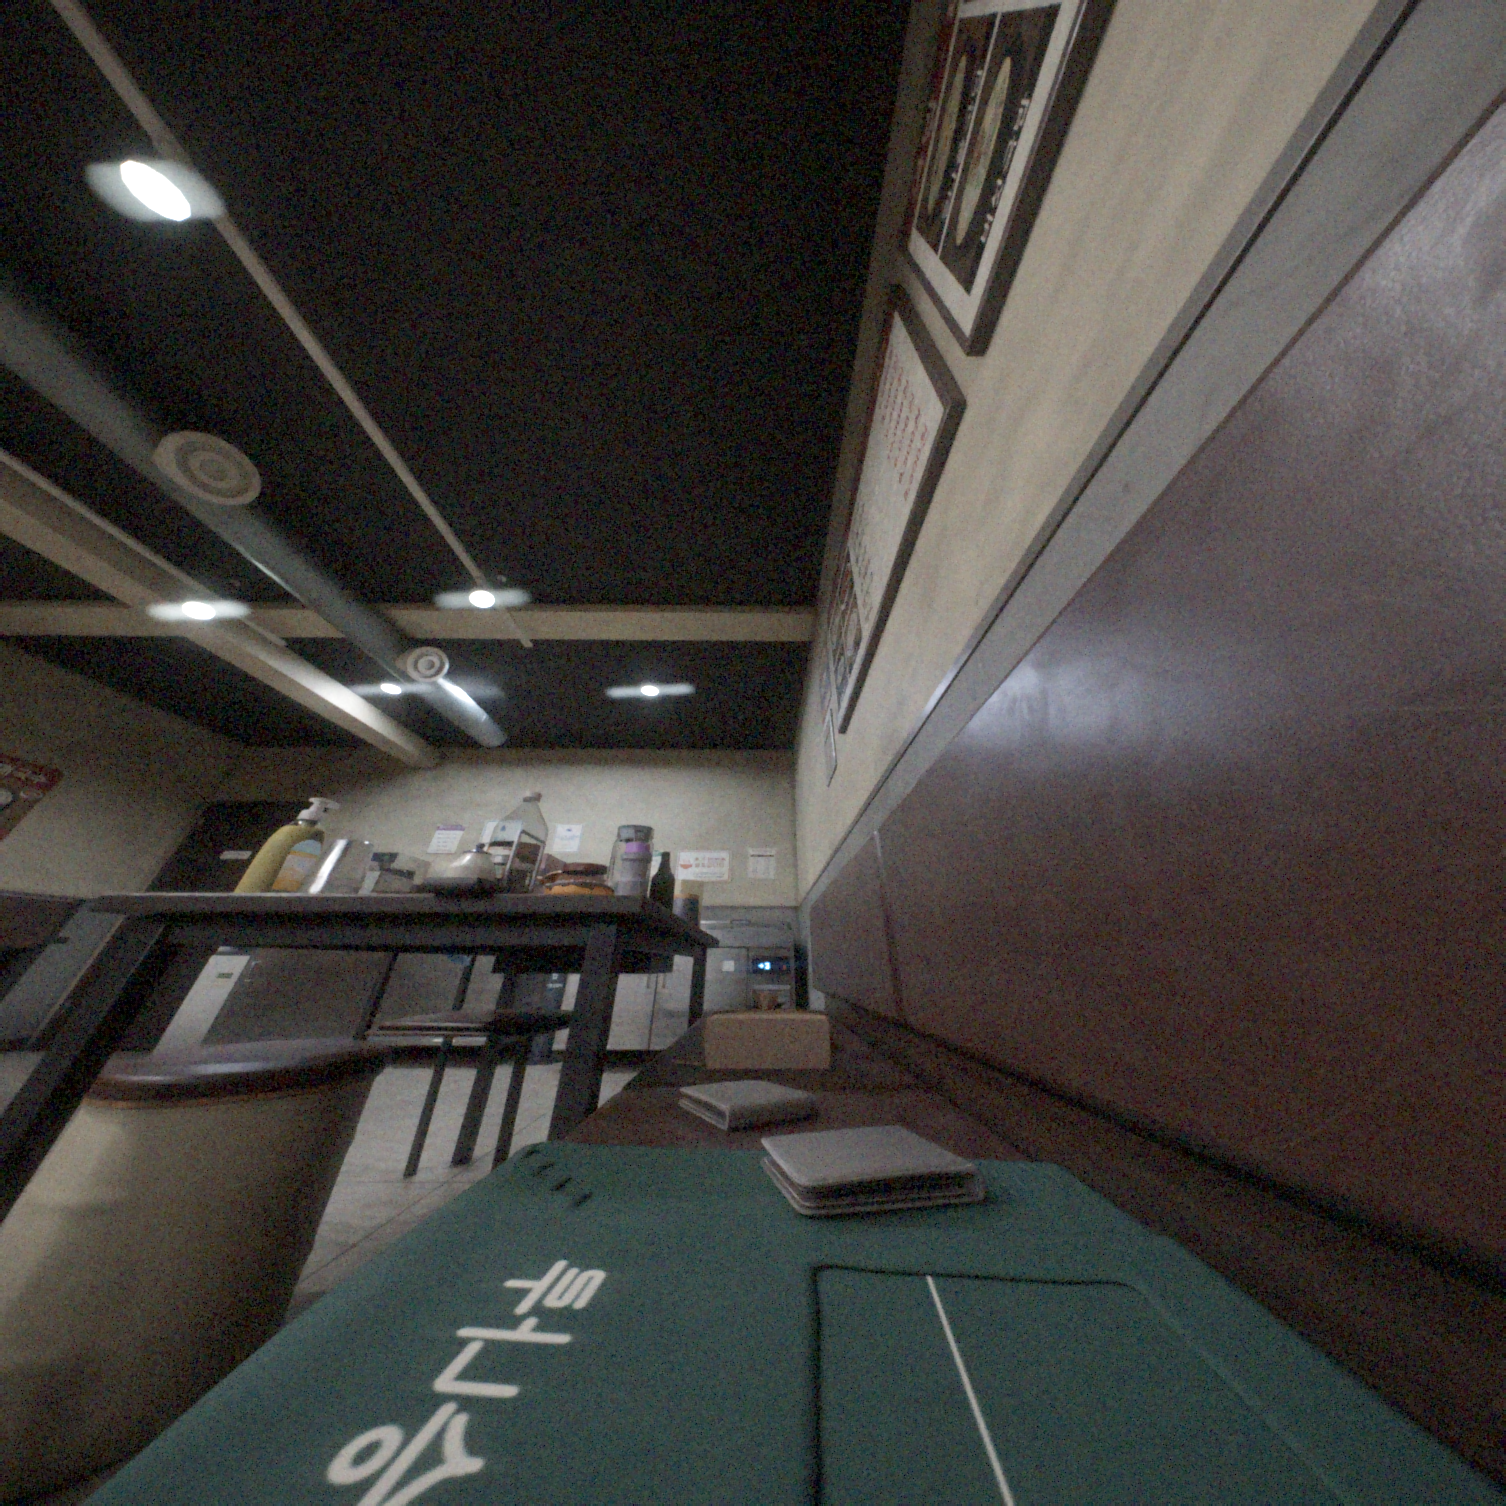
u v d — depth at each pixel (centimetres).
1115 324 38.6
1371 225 22.1
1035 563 49.1
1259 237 27.1
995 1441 14.5
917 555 87.8
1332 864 15.3
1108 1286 21.5
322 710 319.9
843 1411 15.4
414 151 113.4
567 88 105.2
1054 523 45.2
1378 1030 14.1
